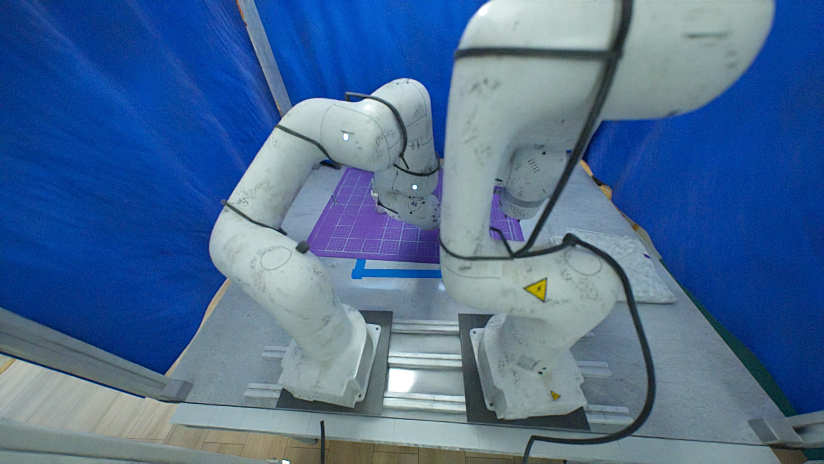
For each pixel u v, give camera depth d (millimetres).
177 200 513
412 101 328
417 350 491
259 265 270
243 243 292
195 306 560
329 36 743
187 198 531
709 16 133
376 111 297
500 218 733
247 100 715
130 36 439
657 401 408
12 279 311
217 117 636
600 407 392
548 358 316
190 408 452
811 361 377
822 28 361
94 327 387
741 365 435
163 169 484
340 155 322
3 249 304
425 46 733
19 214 319
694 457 362
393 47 756
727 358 444
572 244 258
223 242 300
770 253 409
